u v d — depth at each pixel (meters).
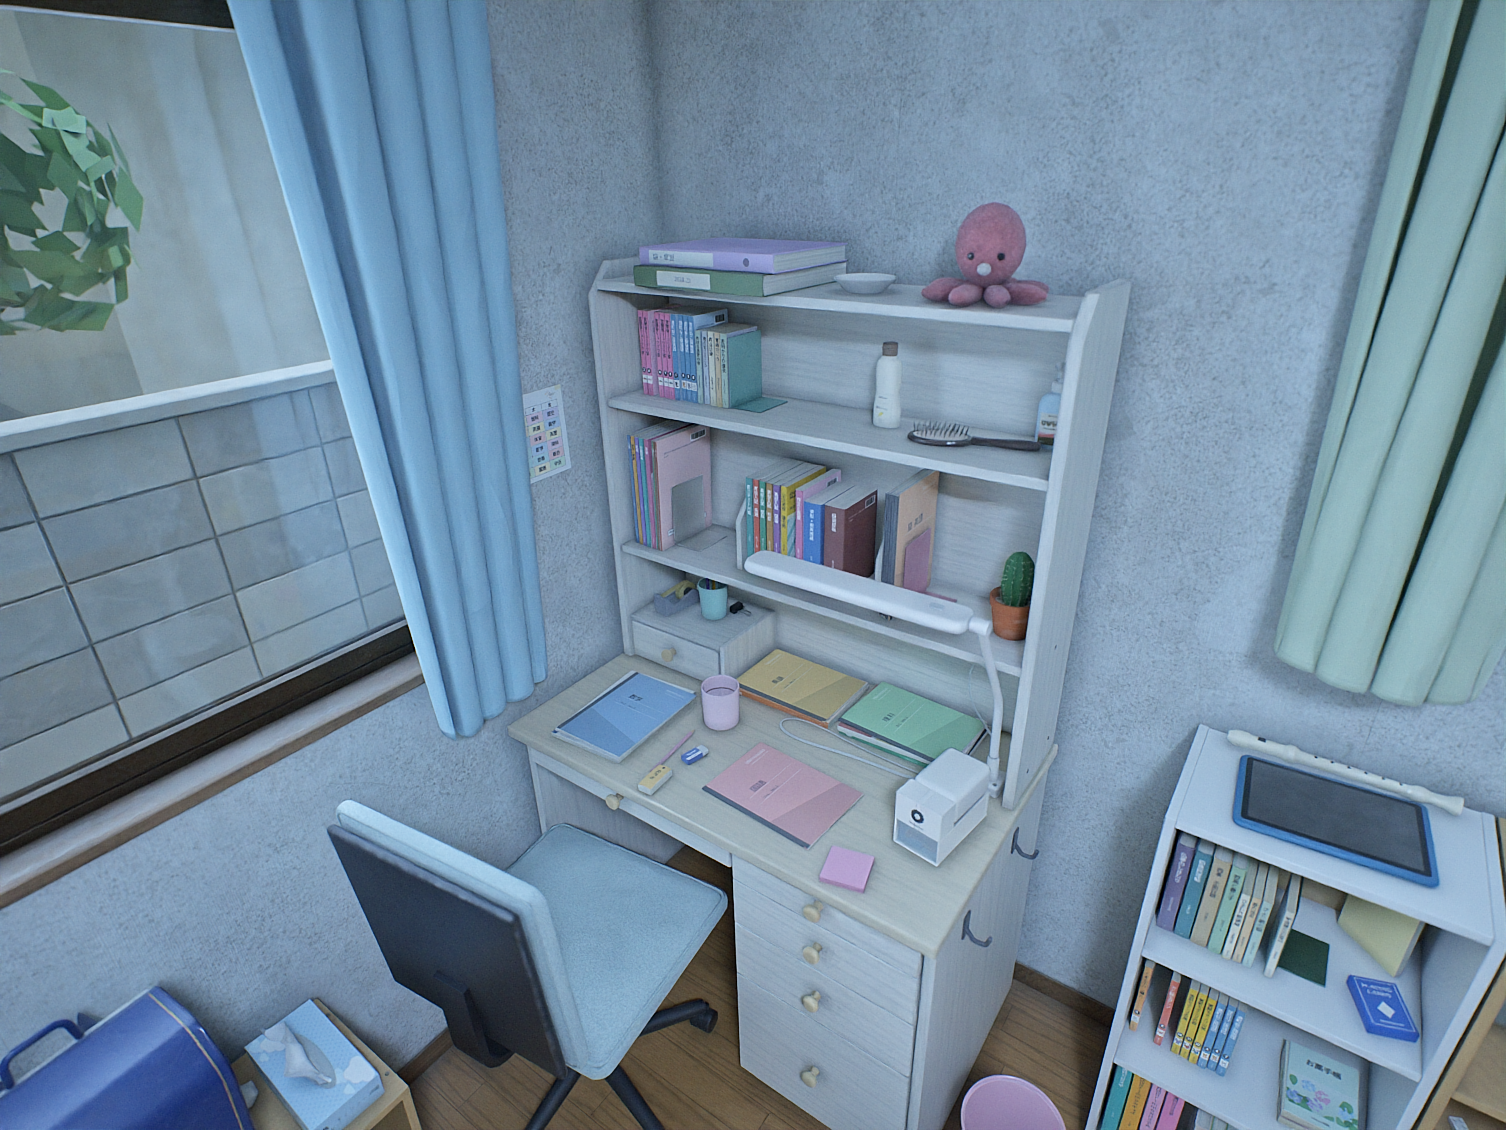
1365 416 1.090
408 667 1.595
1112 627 1.564
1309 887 1.498
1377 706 1.350
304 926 1.513
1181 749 1.573
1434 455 1.046
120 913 1.248
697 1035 1.914
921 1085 1.461
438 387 1.305
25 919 1.148
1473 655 1.118
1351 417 1.114
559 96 1.535
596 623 1.968
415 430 1.279
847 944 1.421
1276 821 1.269
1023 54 1.304
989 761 1.558
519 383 1.447
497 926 1.167
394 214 1.198
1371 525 1.108
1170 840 1.311
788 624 1.990
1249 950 1.370
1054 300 1.323
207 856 1.335
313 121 1.139
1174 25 1.182
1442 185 0.967
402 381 1.243
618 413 1.796
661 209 1.814
